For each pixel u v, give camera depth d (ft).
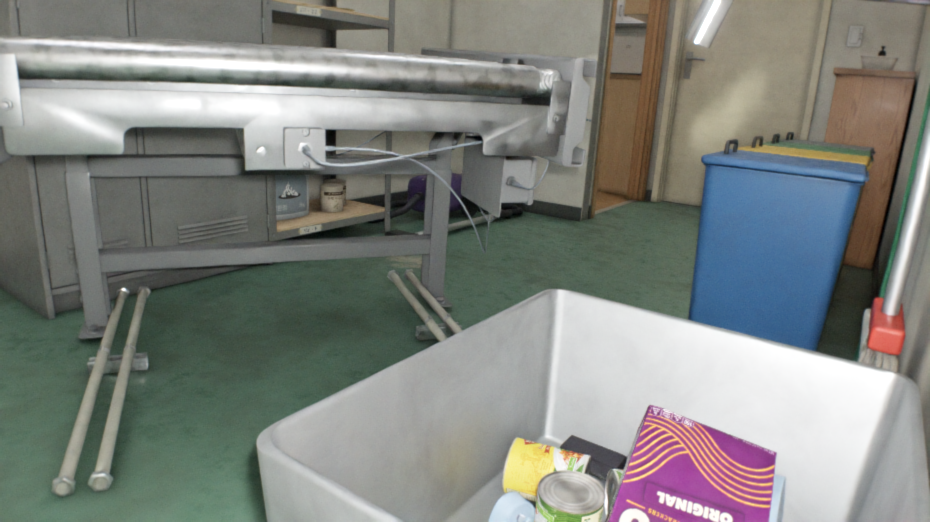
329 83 3.131
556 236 10.134
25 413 4.030
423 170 6.069
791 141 7.996
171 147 6.283
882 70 8.523
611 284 7.701
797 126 12.272
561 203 11.611
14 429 3.836
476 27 11.902
